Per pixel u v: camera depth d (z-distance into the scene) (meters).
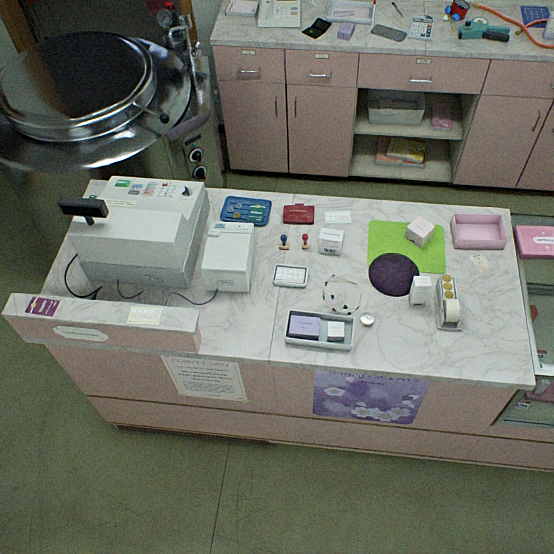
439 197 3.180
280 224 1.874
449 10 2.573
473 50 2.462
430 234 1.794
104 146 2.136
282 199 1.940
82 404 2.495
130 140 2.156
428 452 2.182
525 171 2.984
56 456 2.363
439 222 1.867
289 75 2.662
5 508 2.245
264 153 3.090
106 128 2.161
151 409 2.137
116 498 2.260
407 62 2.535
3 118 2.237
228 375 1.791
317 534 2.169
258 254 1.802
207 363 1.735
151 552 2.142
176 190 1.779
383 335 1.623
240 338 1.625
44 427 2.437
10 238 3.061
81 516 2.222
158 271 1.658
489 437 1.969
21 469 2.334
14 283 2.885
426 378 1.563
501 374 1.545
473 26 2.500
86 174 2.138
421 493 2.250
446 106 3.009
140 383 1.935
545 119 2.714
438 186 3.230
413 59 2.520
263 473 2.307
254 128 2.952
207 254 1.654
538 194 3.180
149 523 2.203
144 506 2.240
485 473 2.291
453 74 2.559
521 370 1.551
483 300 1.686
